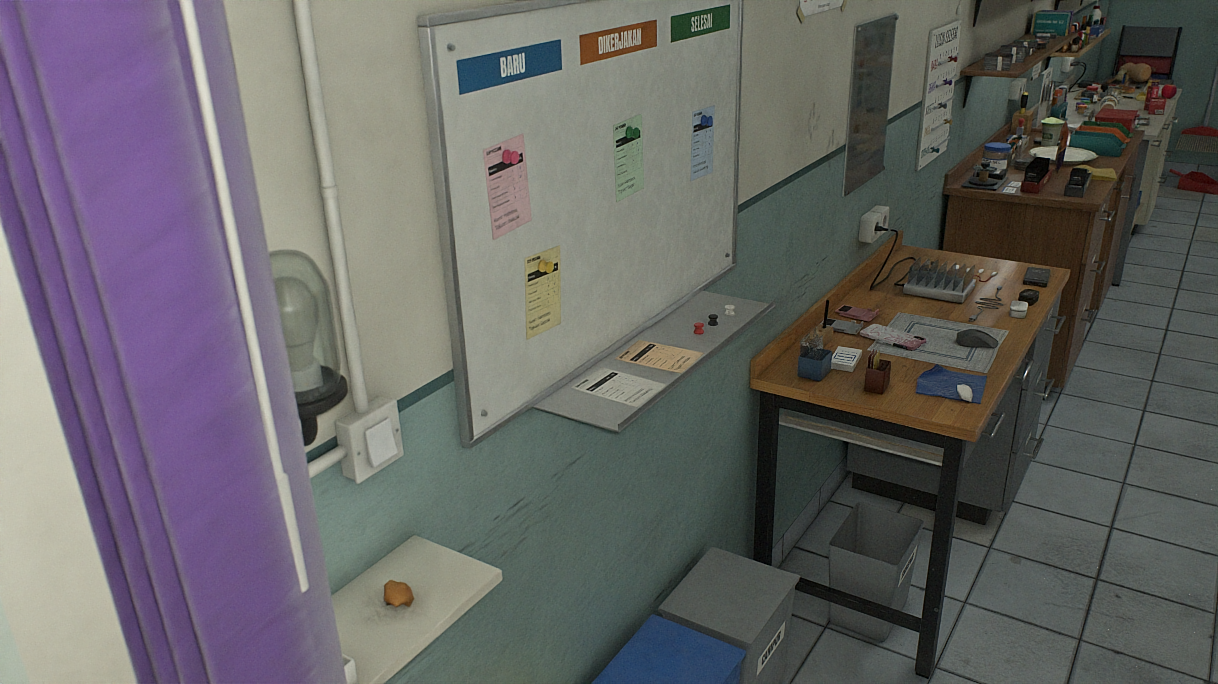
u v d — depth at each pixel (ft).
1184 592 9.032
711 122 6.199
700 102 6.137
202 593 2.623
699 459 7.382
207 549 2.596
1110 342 14.134
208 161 2.422
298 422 2.957
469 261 4.517
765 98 7.077
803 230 8.287
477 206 4.486
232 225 2.452
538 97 4.710
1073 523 10.080
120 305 2.274
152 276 2.307
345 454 4.060
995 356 8.138
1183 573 9.285
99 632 2.570
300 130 3.604
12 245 2.336
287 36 3.472
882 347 8.368
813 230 8.496
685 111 5.994
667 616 7.057
